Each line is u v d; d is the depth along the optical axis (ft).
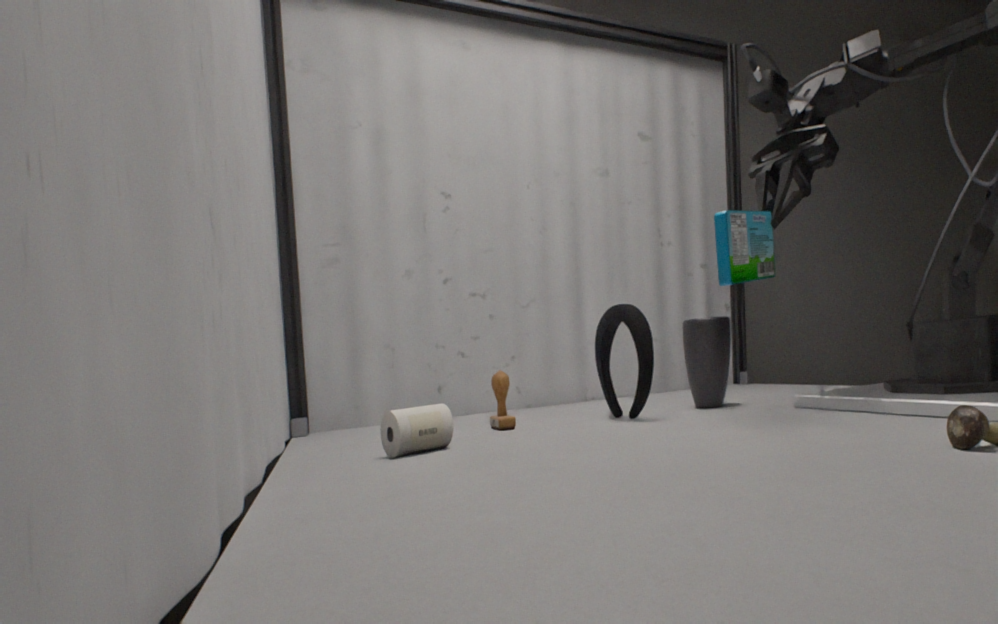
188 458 1.105
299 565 1.169
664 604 0.863
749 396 4.046
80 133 0.721
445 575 1.051
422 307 4.158
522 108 4.444
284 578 1.100
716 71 5.227
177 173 1.152
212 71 1.653
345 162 3.899
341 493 1.838
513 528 1.312
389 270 4.043
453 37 4.205
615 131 4.795
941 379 2.788
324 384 3.880
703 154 5.181
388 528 1.391
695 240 5.172
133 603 0.818
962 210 10.156
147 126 1.018
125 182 0.917
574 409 4.078
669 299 5.070
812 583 0.897
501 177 4.382
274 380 2.887
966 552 0.973
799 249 8.379
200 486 1.163
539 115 4.504
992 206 2.759
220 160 1.792
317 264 3.846
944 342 2.767
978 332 2.702
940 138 9.828
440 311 4.192
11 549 0.481
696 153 5.146
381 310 4.032
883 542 1.048
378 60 3.978
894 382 3.044
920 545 1.020
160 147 1.068
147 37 1.041
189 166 1.265
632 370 4.924
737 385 5.175
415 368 4.144
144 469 0.920
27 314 0.530
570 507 1.456
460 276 4.273
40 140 0.582
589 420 3.332
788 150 3.010
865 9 8.909
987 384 2.590
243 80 2.554
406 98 4.076
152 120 1.040
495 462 2.186
